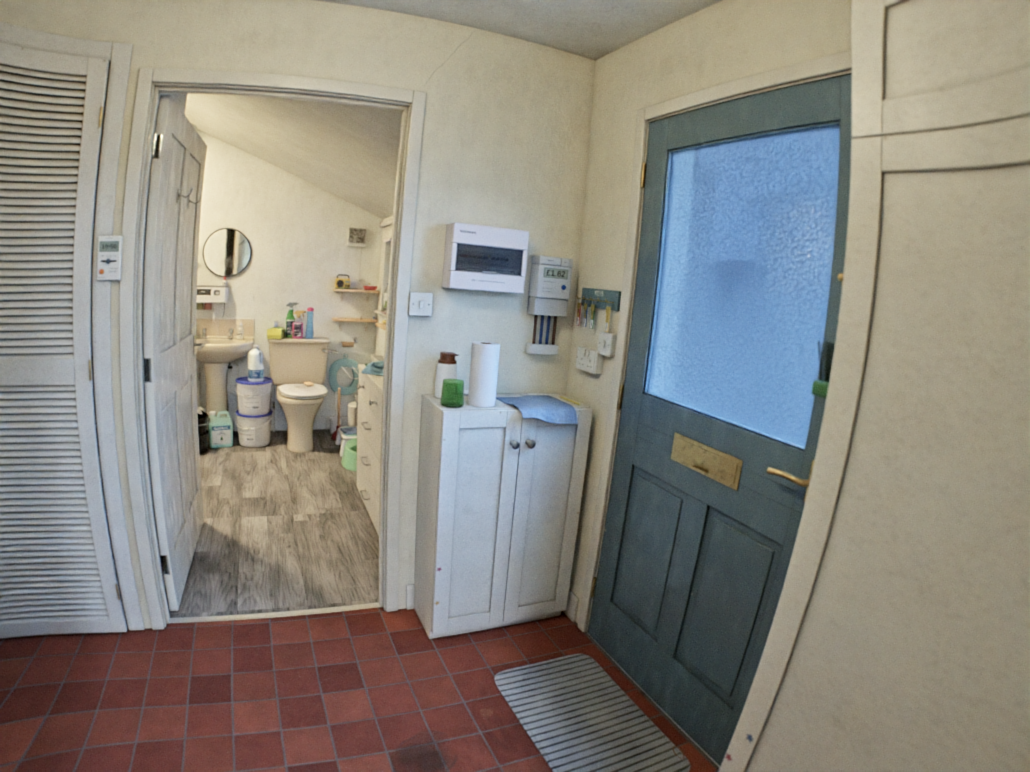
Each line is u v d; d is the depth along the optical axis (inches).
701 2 57.45
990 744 22.10
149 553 70.33
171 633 72.73
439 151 76.40
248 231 164.76
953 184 24.28
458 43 73.44
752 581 56.61
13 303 55.48
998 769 21.81
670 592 69.00
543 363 90.92
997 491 22.76
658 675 70.22
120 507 67.41
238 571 93.95
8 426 57.80
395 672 73.65
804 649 34.08
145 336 68.98
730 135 58.01
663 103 67.47
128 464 66.96
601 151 82.60
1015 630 21.46
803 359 51.72
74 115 53.81
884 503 29.39
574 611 89.99
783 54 49.17
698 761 59.21
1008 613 21.80
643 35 70.40
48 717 51.62
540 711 68.14
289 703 64.00
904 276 27.92
